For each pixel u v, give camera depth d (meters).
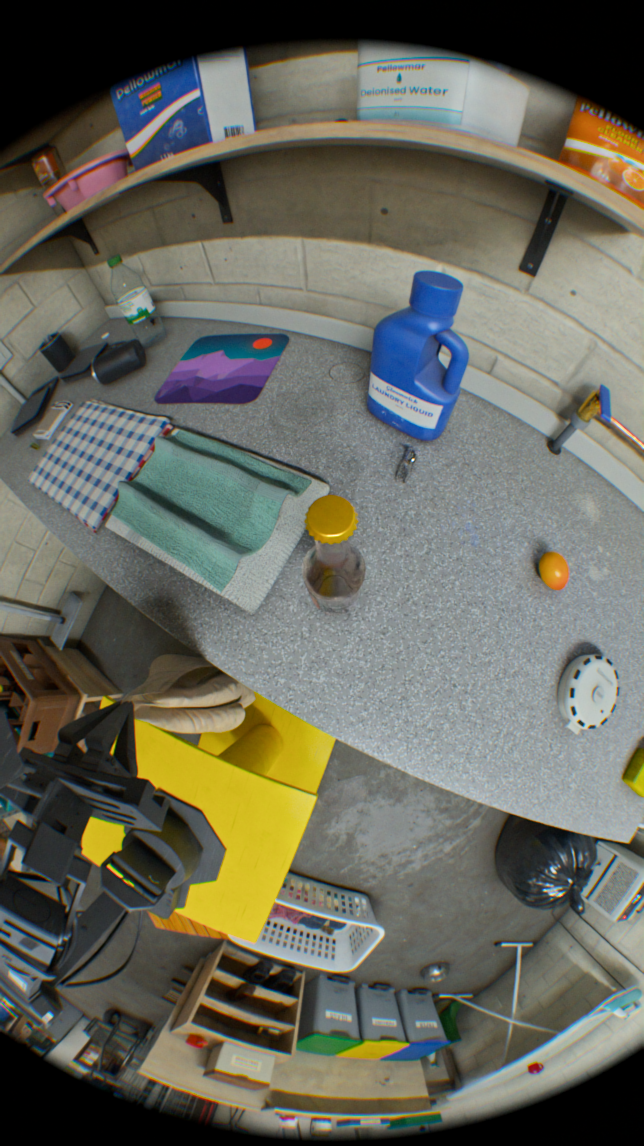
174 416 0.478
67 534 0.433
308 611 0.399
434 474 0.440
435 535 0.419
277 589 0.406
